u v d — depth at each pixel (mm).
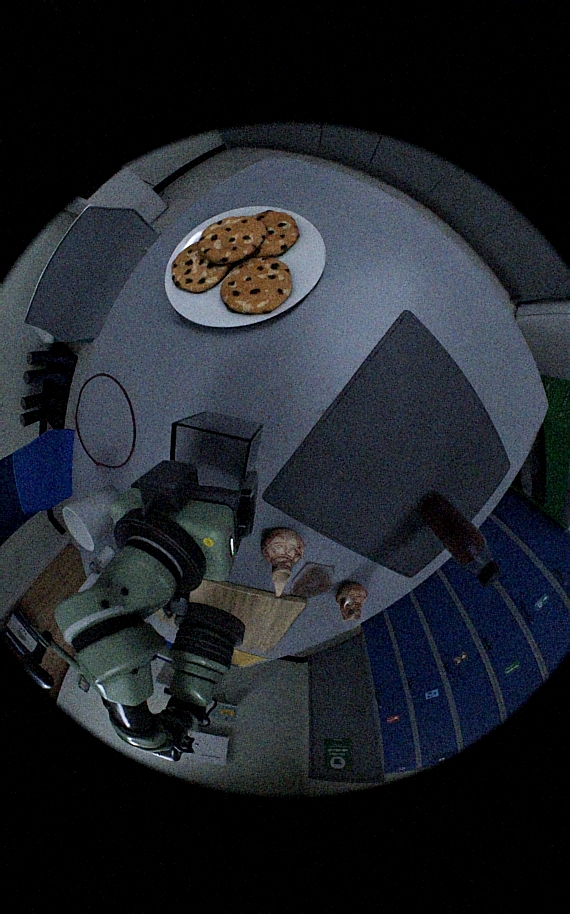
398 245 152
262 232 136
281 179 102
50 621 559
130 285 172
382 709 610
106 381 225
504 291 559
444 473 265
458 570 1063
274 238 149
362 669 1368
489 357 198
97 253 168
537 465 691
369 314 198
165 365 222
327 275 182
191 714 130
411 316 192
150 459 269
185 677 215
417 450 254
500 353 191
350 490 276
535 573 473
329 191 115
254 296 177
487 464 258
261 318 189
